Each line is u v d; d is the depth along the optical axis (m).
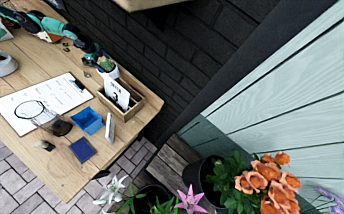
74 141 0.526
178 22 0.353
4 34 0.585
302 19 0.218
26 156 0.456
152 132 1.185
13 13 0.329
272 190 0.284
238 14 0.266
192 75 0.448
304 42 0.237
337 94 0.259
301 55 0.251
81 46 0.458
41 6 0.757
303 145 0.372
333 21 0.203
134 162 1.326
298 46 0.245
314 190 0.459
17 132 0.477
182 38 0.378
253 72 0.324
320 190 0.410
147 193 0.763
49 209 0.974
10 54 0.615
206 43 0.345
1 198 0.924
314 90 0.274
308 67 0.256
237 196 0.324
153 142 1.411
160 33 0.413
